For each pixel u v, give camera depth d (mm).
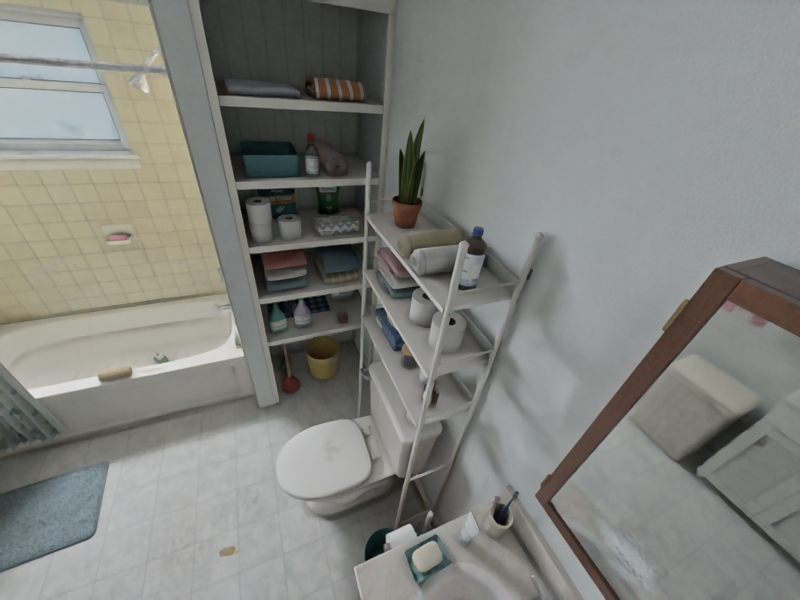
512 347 975
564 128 702
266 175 1480
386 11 1261
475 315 1125
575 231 718
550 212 771
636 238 605
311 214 1994
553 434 879
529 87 767
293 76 1642
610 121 613
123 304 2378
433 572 965
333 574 1597
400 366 1360
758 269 414
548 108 730
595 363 726
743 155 457
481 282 947
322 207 1985
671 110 524
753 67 435
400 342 1404
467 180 1042
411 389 1270
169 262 2331
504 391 1045
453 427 1418
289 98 1340
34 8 1526
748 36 434
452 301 798
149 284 2367
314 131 1824
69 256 2077
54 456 1912
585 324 733
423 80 1184
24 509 1680
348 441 1698
